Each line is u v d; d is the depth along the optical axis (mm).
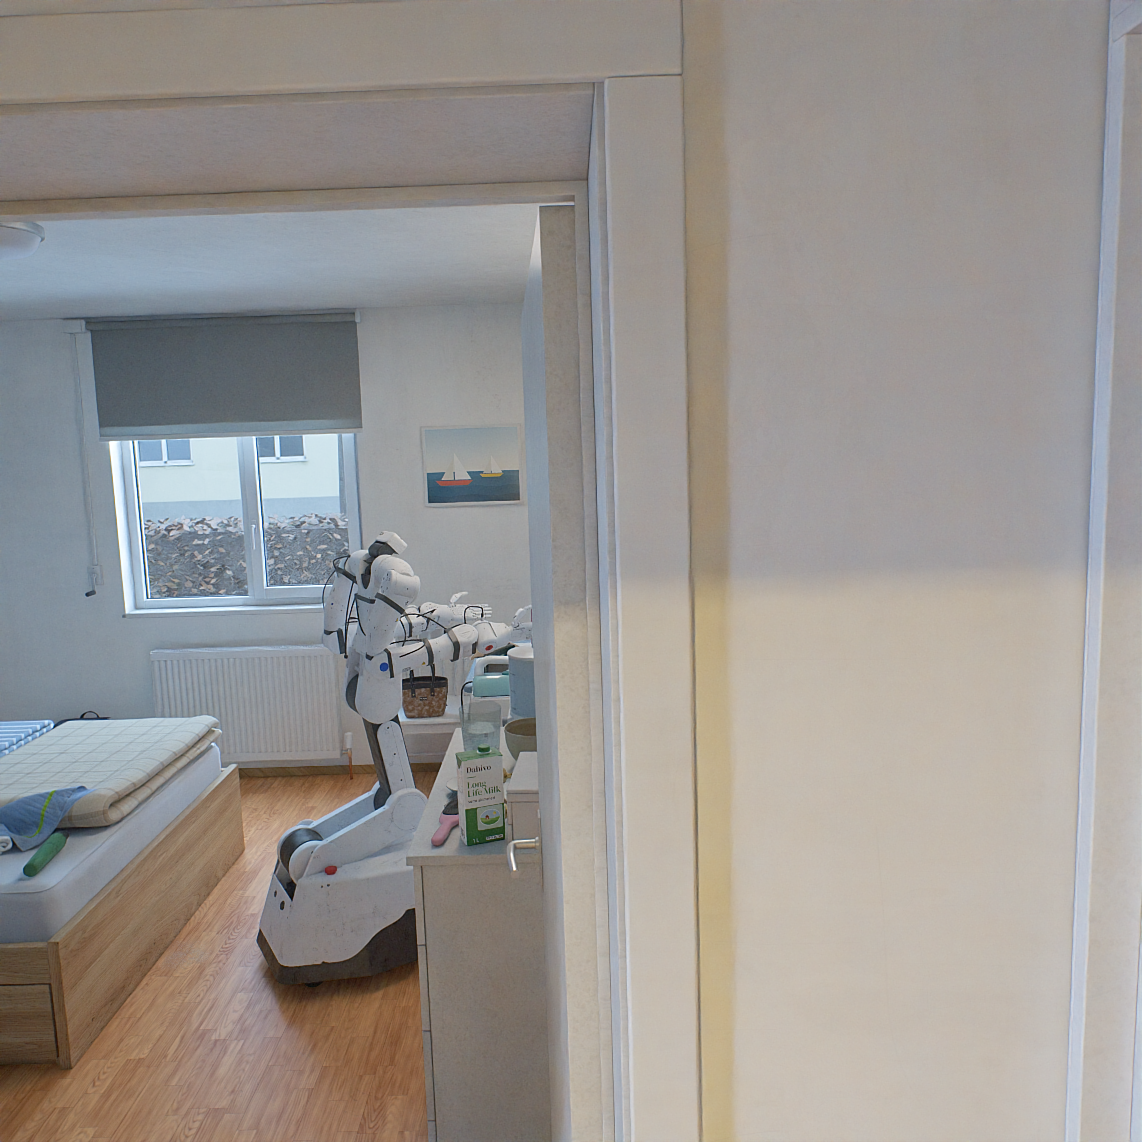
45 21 605
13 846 3071
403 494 5016
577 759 972
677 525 644
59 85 610
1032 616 663
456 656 3187
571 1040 1011
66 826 3154
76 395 4942
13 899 2774
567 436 929
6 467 5012
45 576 5087
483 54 606
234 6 614
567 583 947
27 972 2745
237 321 4848
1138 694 644
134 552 5188
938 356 640
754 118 621
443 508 5024
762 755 677
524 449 4980
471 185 827
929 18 612
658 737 664
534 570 1527
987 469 650
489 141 712
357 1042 2866
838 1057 708
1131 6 581
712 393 644
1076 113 619
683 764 666
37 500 5034
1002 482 651
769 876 689
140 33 605
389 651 3064
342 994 3120
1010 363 640
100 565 5064
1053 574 659
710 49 615
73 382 4951
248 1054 2827
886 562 659
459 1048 2075
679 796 669
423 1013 2067
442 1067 2082
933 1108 713
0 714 5189
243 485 5136
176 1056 2829
